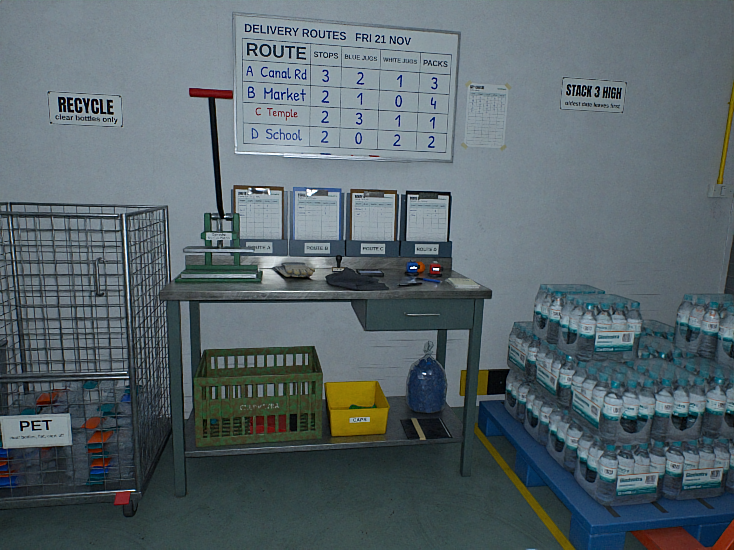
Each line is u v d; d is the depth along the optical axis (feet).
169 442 7.916
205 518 6.165
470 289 6.658
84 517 6.112
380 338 8.332
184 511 6.282
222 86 7.224
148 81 7.053
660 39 8.185
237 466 7.312
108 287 7.471
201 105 7.224
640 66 8.213
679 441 5.932
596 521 5.596
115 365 7.697
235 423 7.351
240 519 6.167
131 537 5.798
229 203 7.537
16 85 6.796
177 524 6.041
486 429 8.395
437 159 7.888
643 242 8.816
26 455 6.247
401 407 8.063
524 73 7.916
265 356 7.788
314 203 7.704
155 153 7.240
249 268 7.030
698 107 8.517
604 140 8.345
